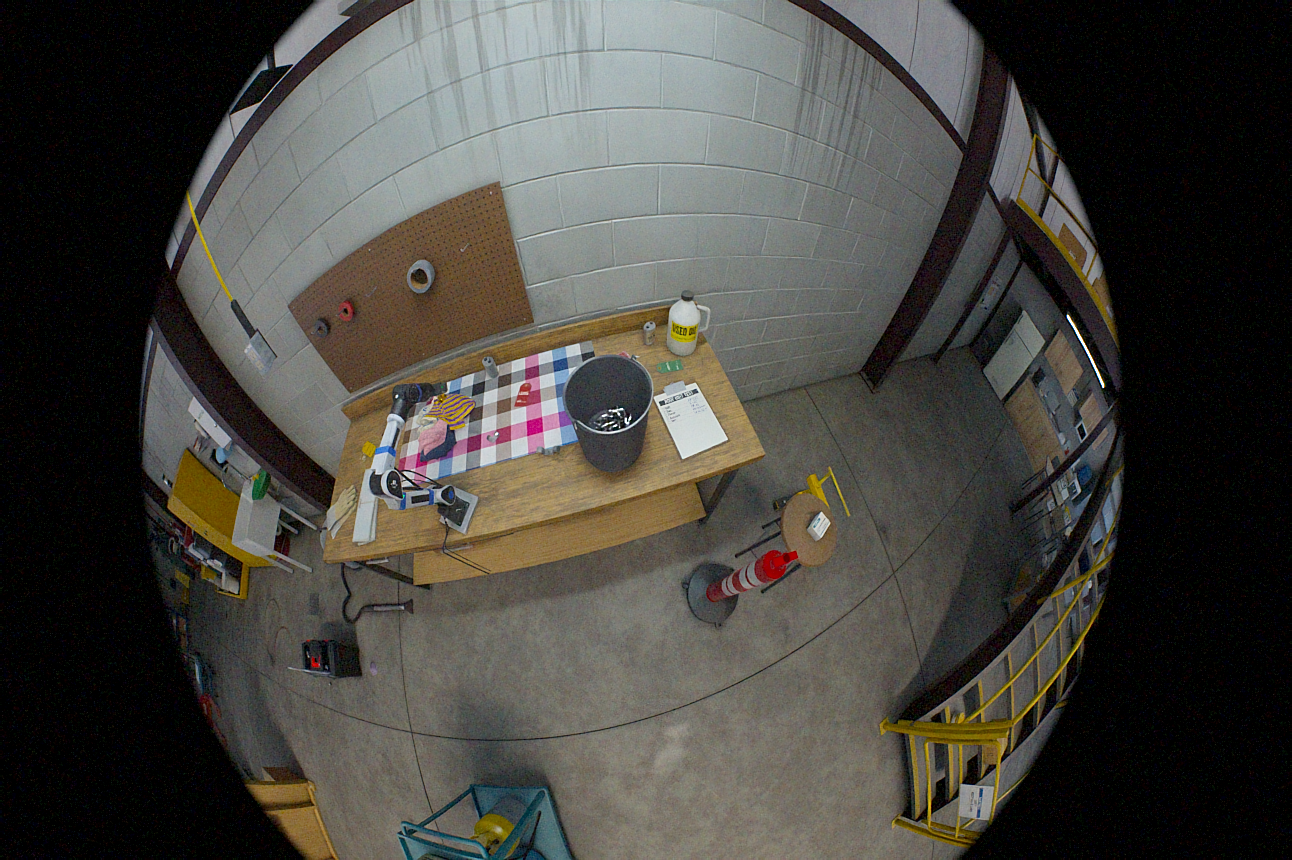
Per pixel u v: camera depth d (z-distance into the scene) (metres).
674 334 1.263
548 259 1.067
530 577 1.676
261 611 1.029
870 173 0.900
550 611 1.575
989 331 2.676
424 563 1.490
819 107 0.666
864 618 1.414
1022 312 1.505
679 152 0.841
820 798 0.805
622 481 1.032
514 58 0.447
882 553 1.626
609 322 1.361
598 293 1.264
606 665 1.421
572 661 1.428
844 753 0.948
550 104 0.611
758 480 1.991
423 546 0.891
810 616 1.487
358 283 0.757
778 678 1.316
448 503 0.834
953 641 1.095
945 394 2.473
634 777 1.062
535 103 0.593
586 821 0.887
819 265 1.390
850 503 1.856
